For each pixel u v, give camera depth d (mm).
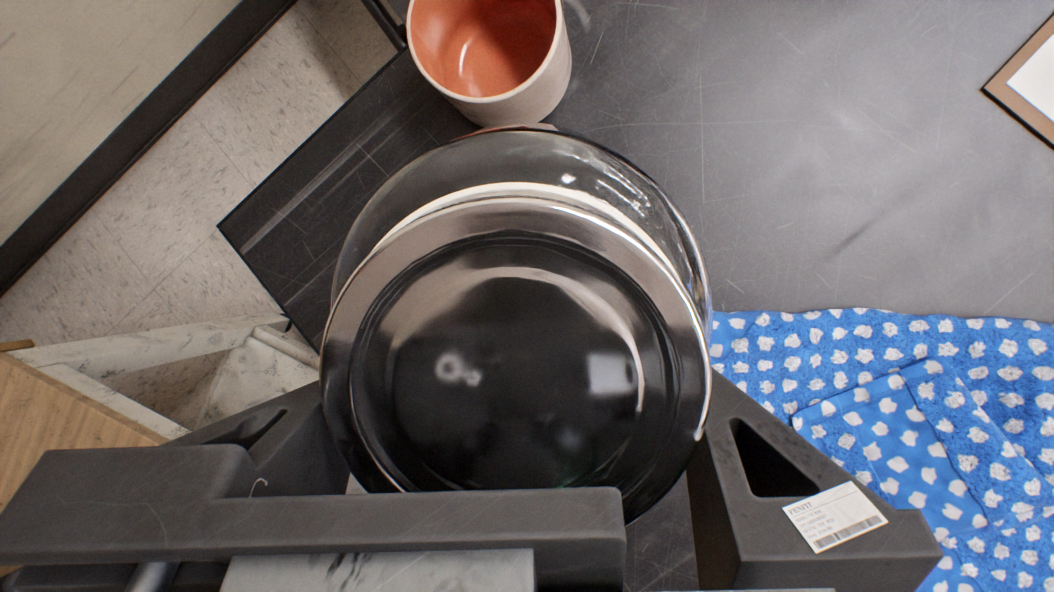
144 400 1265
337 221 402
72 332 1284
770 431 116
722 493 106
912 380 339
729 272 367
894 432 338
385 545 78
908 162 350
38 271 1290
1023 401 322
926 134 348
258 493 95
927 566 98
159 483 86
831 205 357
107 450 91
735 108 362
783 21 357
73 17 898
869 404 345
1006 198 343
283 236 408
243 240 412
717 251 367
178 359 904
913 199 350
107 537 80
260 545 78
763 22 358
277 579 77
